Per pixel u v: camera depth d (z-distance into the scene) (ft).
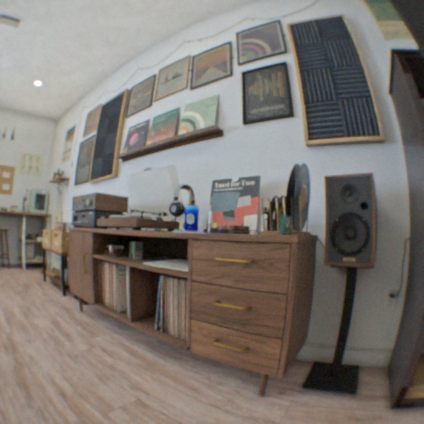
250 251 2.866
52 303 5.854
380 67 3.102
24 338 3.365
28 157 10.977
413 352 1.728
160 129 6.101
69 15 4.572
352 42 3.282
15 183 10.383
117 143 7.179
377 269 3.201
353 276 2.942
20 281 7.342
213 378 3.276
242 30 4.862
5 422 1.114
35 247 11.507
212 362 3.829
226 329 2.963
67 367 2.914
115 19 5.337
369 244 2.545
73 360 3.189
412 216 2.682
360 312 3.279
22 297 5.669
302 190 3.133
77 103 10.462
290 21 4.176
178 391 2.854
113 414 2.087
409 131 2.357
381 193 3.242
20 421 1.288
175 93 6.065
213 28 5.509
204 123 5.219
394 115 3.049
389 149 3.148
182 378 3.235
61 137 11.201
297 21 3.915
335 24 3.424
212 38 5.493
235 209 4.373
